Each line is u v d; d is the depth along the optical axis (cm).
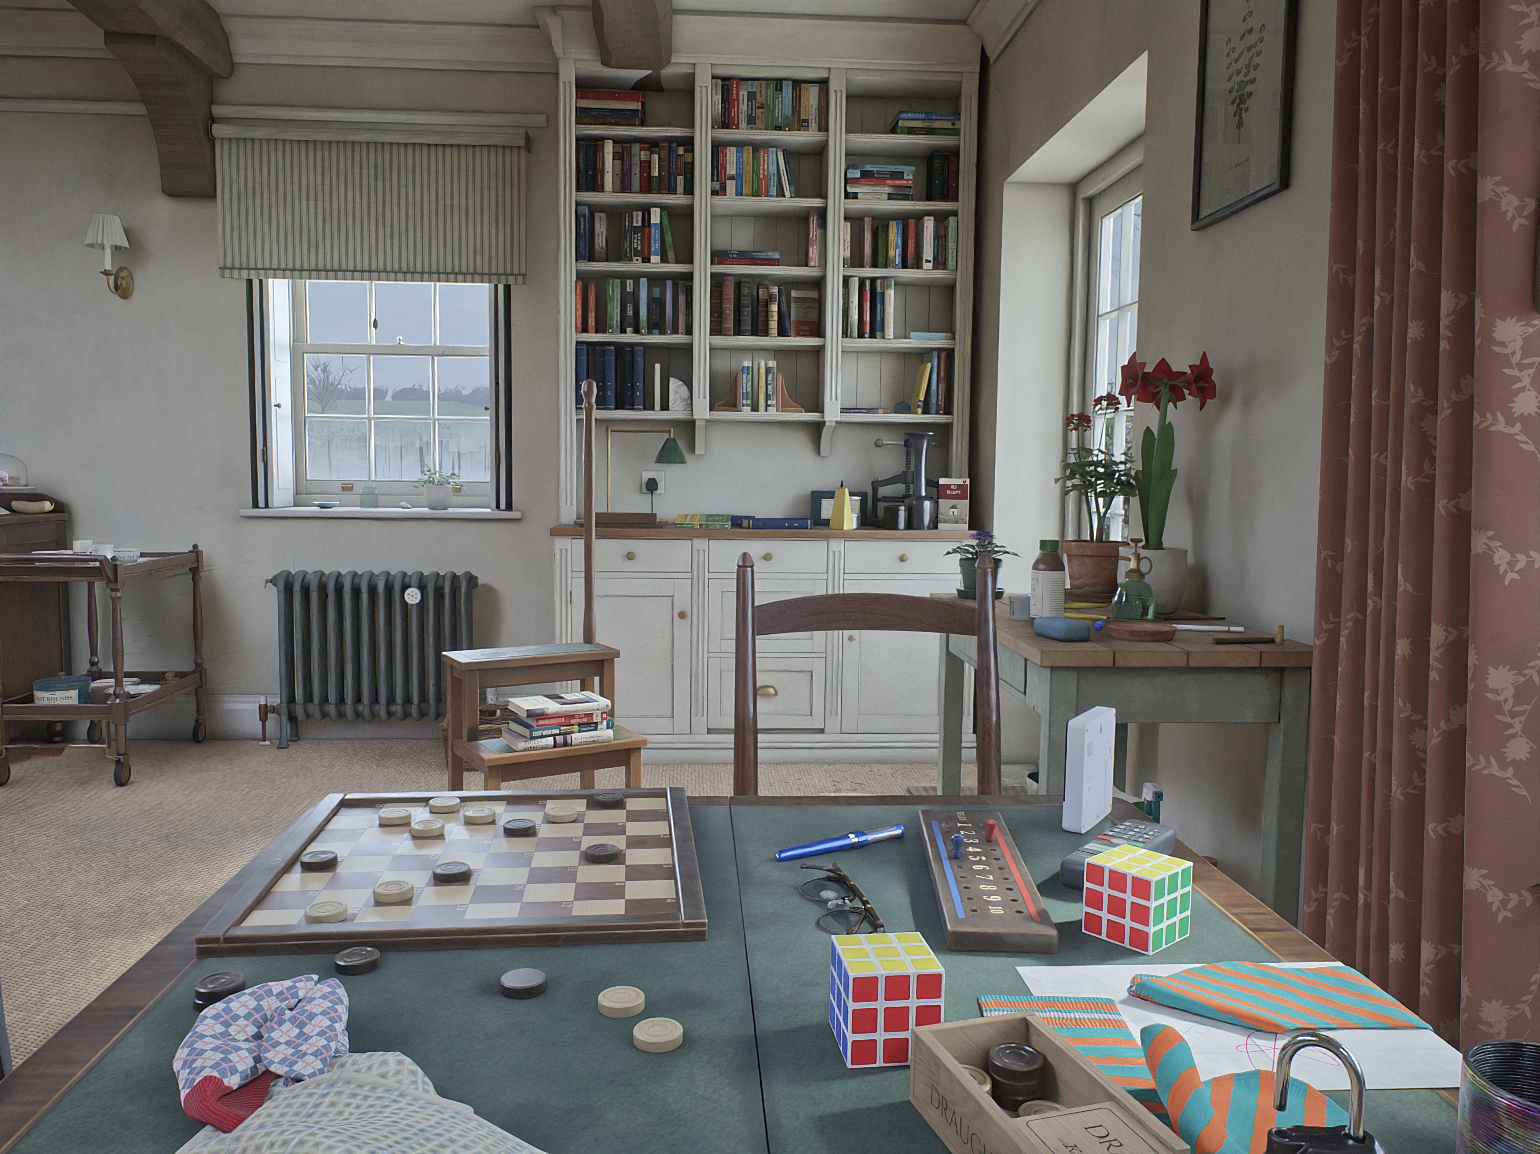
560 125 417.8
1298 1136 50.5
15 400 437.8
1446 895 150.3
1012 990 77.9
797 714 424.4
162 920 271.0
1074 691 193.9
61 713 379.8
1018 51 391.2
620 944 84.6
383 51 431.7
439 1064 67.3
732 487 457.3
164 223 435.4
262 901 89.2
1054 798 124.4
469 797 116.7
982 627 165.9
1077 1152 52.7
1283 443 214.1
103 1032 70.7
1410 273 150.5
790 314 443.2
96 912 275.4
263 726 442.2
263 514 443.7
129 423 441.1
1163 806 267.4
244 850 320.9
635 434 453.1
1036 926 84.5
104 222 418.4
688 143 433.2
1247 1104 63.7
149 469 443.0
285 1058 63.4
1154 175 274.9
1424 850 150.5
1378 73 159.5
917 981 67.4
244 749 434.8
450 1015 73.3
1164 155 269.2
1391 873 157.2
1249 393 227.3
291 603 443.3
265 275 432.7
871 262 451.6
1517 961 143.0
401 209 434.3
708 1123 61.5
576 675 297.3
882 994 67.2
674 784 393.4
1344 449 170.7
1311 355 204.6
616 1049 69.3
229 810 357.9
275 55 431.0
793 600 166.1
